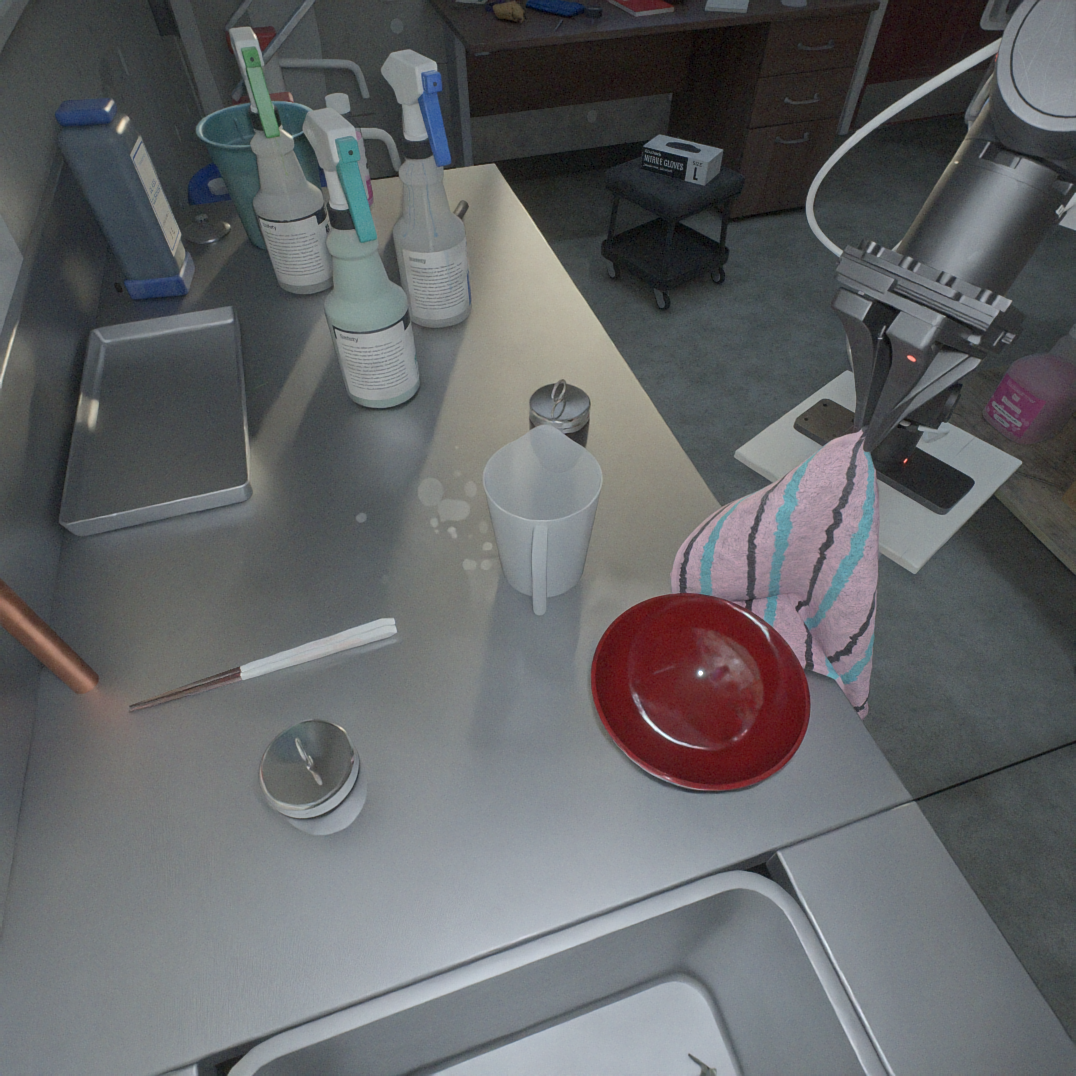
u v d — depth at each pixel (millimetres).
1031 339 2433
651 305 2581
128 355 885
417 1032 508
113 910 481
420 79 704
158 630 627
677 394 2249
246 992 450
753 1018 579
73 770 545
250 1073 424
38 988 452
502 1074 631
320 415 815
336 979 455
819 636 617
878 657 1628
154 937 471
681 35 2866
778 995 522
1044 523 1597
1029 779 1442
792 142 2731
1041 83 255
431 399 833
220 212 1142
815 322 2506
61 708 578
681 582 579
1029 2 251
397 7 2638
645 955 573
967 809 1404
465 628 627
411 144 775
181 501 696
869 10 2474
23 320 728
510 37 2220
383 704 580
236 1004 446
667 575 664
